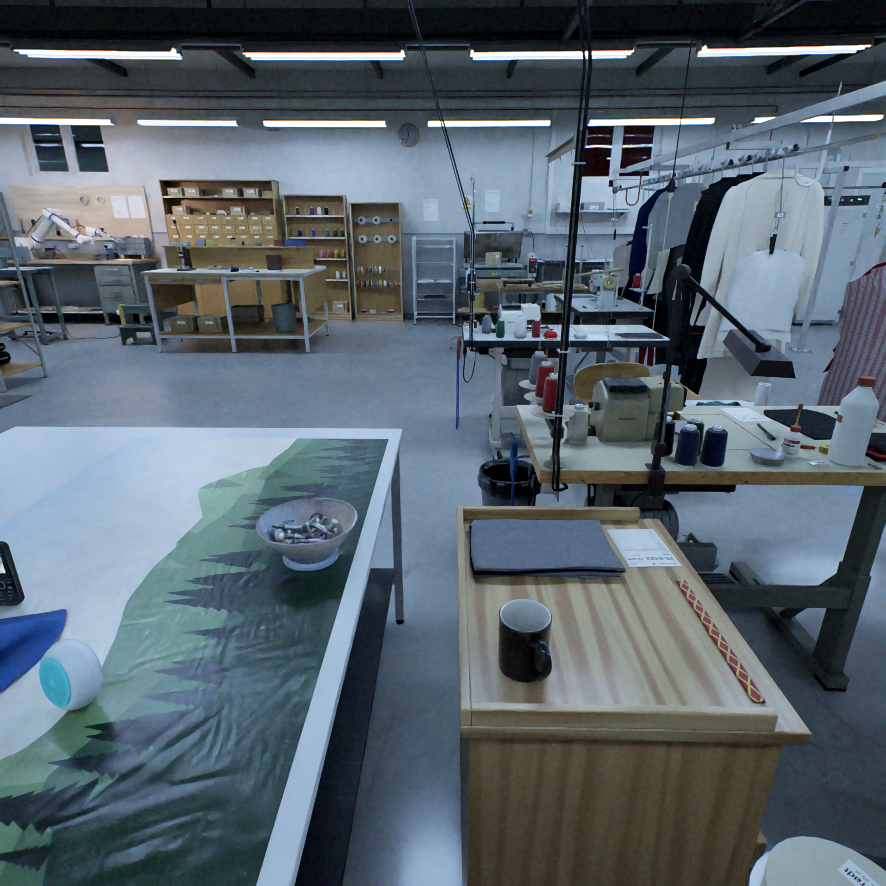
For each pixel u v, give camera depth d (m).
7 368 5.329
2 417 4.435
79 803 0.678
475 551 1.160
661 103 7.869
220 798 0.681
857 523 1.720
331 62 7.481
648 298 4.853
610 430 1.754
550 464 1.571
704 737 0.784
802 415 1.981
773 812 1.470
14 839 0.641
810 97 7.826
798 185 3.161
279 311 6.584
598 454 1.655
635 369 2.524
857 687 1.862
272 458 1.658
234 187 8.376
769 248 3.381
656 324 4.921
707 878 0.914
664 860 0.901
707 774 0.835
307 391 5.127
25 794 0.689
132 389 5.184
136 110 8.063
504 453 3.735
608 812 0.867
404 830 1.421
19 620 0.984
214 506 1.377
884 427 1.871
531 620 0.900
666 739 0.787
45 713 0.800
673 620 0.994
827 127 8.012
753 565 2.514
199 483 1.499
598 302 4.629
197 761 0.727
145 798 0.682
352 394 5.036
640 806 0.861
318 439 1.804
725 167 3.906
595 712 0.772
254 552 1.184
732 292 3.475
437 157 8.205
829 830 1.430
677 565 1.151
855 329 2.433
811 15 6.399
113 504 1.388
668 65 7.690
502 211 8.446
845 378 2.503
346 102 7.919
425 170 8.267
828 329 8.030
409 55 7.163
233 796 0.683
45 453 1.699
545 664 0.802
